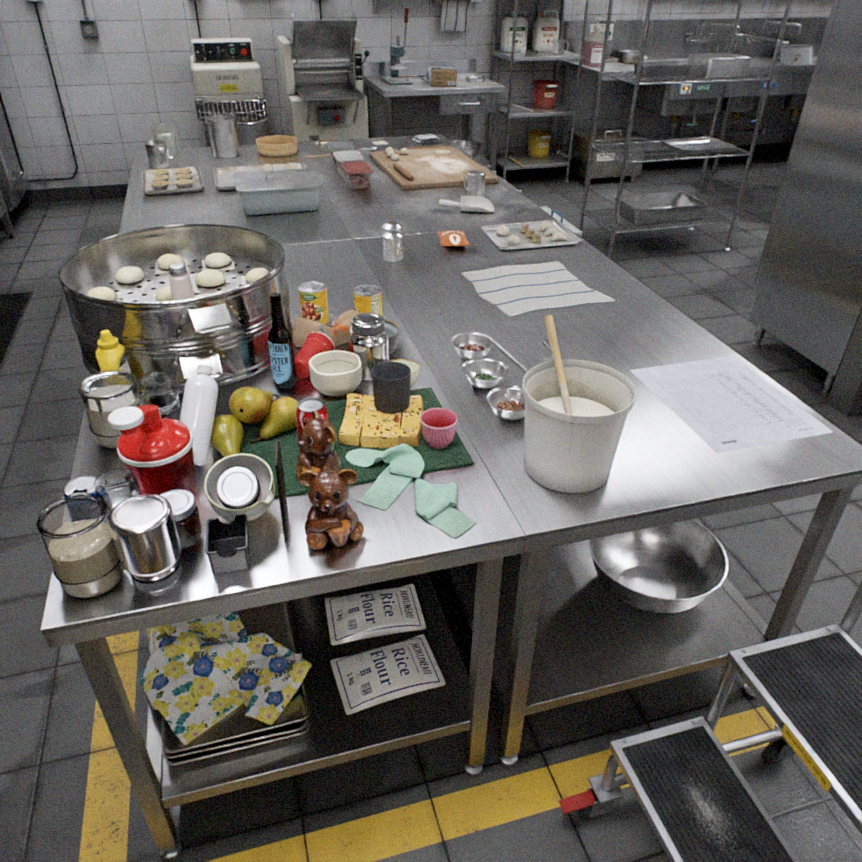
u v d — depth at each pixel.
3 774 1.739
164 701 1.577
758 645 1.474
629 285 2.235
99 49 5.051
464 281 2.247
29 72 5.011
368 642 1.806
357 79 5.169
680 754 1.504
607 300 2.135
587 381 1.444
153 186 2.981
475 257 2.419
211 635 1.752
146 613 1.141
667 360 1.835
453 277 2.272
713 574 1.895
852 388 3.050
